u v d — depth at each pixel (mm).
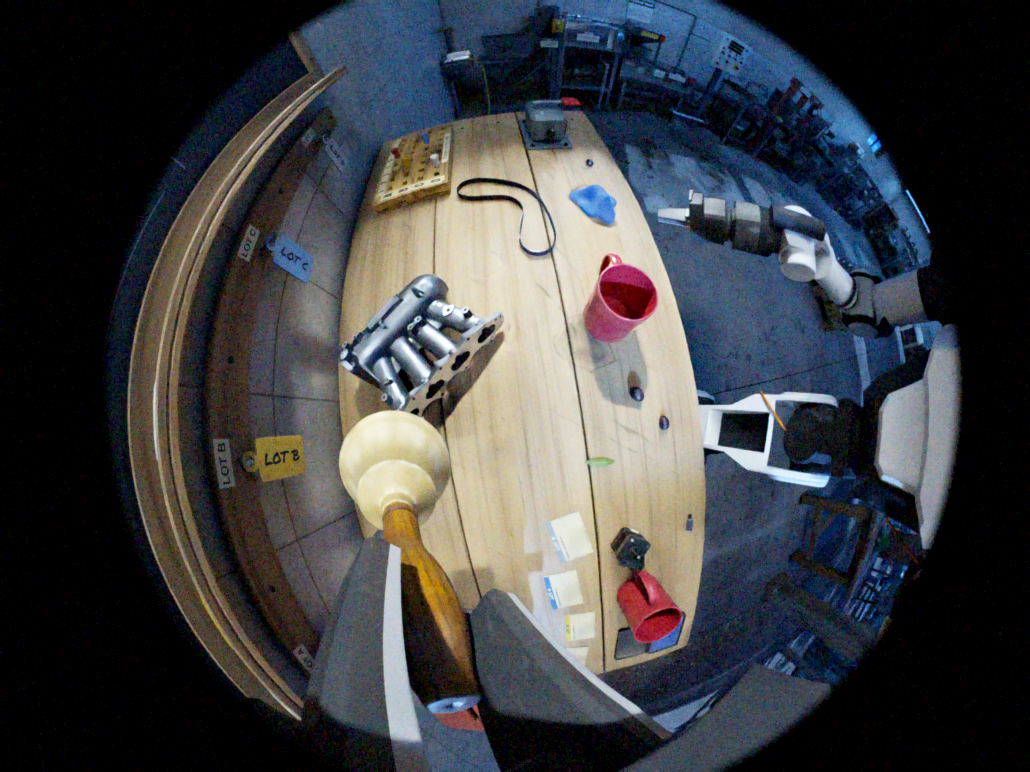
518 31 729
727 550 1122
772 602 925
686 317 1269
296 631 110
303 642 107
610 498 348
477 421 359
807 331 1276
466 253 387
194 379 97
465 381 365
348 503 337
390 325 303
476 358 368
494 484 350
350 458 130
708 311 1275
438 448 164
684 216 320
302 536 214
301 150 168
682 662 1003
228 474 119
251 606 80
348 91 202
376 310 377
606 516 345
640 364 368
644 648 307
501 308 376
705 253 1319
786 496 1148
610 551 338
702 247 1324
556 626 322
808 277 212
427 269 384
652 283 280
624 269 292
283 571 146
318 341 325
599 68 1128
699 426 358
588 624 320
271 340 221
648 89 1158
